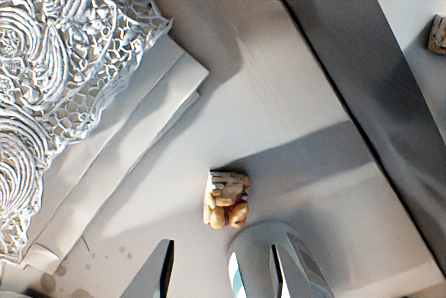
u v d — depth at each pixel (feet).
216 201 0.770
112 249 0.795
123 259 0.812
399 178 0.876
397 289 1.141
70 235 0.740
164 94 0.714
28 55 0.579
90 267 0.790
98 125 0.671
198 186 0.816
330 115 0.865
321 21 0.615
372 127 0.787
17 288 0.743
